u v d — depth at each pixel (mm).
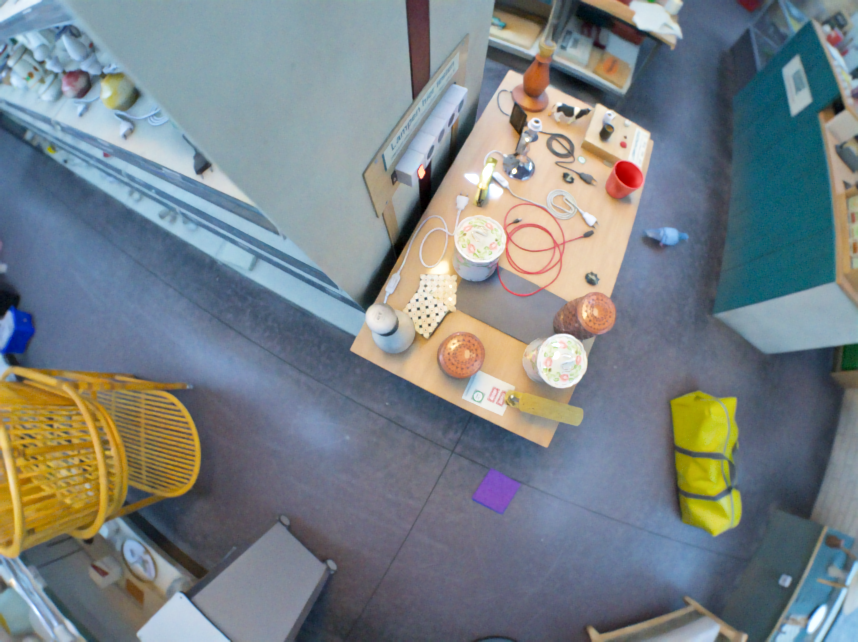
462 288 937
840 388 1633
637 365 1695
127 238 1836
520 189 988
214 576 897
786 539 1280
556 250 958
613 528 1556
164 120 490
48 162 2009
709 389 1666
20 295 1790
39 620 554
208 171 472
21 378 1596
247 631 795
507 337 920
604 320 721
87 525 823
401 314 824
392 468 1626
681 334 1718
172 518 1558
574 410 737
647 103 1979
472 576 1529
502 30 1842
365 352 916
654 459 1612
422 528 1575
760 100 1595
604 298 733
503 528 1572
